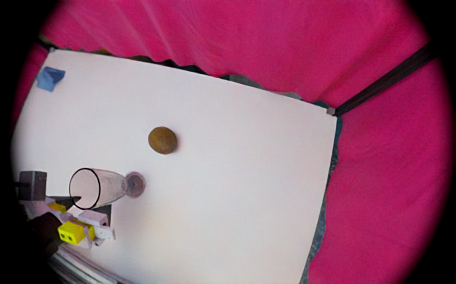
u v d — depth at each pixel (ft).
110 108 1.648
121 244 1.380
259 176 1.504
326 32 0.875
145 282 1.309
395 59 0.820
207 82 1.690
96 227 0.703
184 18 1.098
